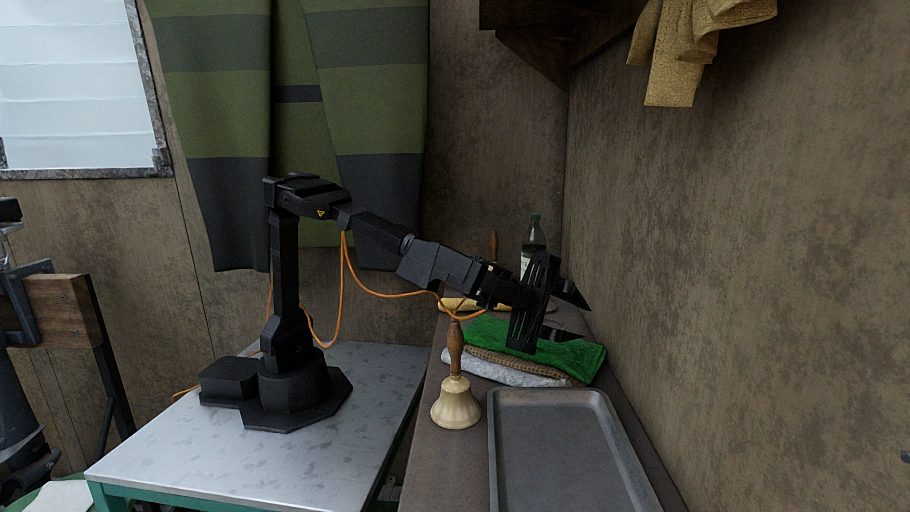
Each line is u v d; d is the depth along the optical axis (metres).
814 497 0.305
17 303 1.046
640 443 0.588
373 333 1.363
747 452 0.381
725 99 0.411
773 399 0.347
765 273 0.355
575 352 0.765
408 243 0.581
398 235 0.590
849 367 0.275
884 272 0.251
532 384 0.689
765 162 0.354
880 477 0.254
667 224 0.539
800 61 0.315
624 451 0.549
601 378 0.740
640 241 0.630
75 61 1.191
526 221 1.227
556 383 0.667
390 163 1.019
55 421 1.538
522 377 0.708
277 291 0.741
